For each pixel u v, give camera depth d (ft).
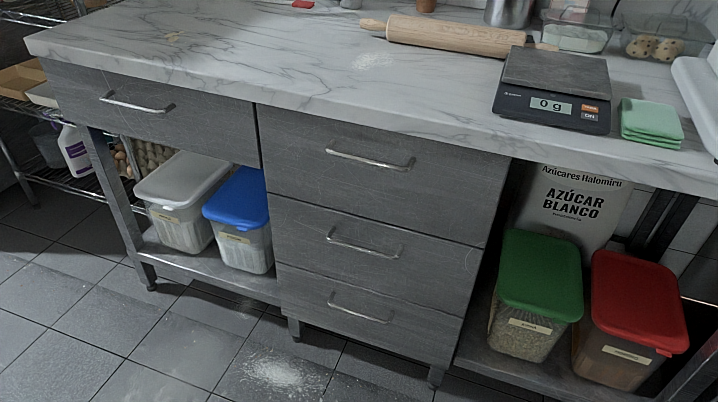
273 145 3.056
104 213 6.081
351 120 2.674
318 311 4.049
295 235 3.535
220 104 3.001
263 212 4.093
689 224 4.748
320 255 3.575
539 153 2.391
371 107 2.582
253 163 3.223
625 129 2.394
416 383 4.349
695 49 3.523
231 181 4.429
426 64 3.096
